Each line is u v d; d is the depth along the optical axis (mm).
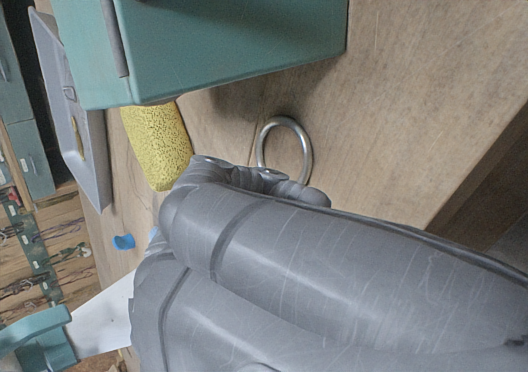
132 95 155
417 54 168
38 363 230
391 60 179
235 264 55
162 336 68
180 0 147
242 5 159
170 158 358
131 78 151
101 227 886
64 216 2933
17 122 1776
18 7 1833
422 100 174
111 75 165
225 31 160
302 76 226
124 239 680
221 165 90
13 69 1609
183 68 158
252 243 53
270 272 51
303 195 91
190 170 81
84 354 241
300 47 181
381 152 202
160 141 352
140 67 150
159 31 148
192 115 348
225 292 59
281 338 52
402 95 181
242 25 163
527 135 569
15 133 1807
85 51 180
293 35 177
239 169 94
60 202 2721
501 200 632
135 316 76
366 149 209
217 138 329
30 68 2051
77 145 726
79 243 3207
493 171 625
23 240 2867
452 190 179
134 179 555
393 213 211
